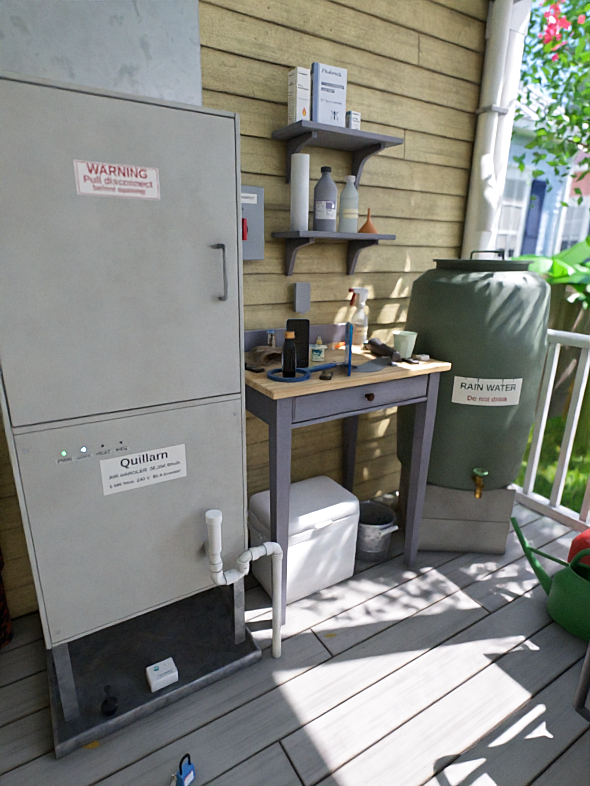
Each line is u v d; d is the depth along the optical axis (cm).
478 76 199.7
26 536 99.9
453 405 170.1
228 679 135.8
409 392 156.8
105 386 99.9
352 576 179.9
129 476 108.4
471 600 168.3
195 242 101.7
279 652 142.9
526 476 213.3
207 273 105.0
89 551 108.3
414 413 182.4
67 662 114.1
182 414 111.3
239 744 117.9
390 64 176.6
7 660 141.1
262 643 148.5
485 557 192.3
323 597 168.7
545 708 128.5
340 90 155.7
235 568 132.8
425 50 182.6
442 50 187.0
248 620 158.3
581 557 153.7
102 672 136.9
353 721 124.2
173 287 101.9
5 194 82.0
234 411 118.7
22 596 157.3
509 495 185.5
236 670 137.8
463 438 172.1
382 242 196.4
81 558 107.7
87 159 87.0
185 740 118.7
